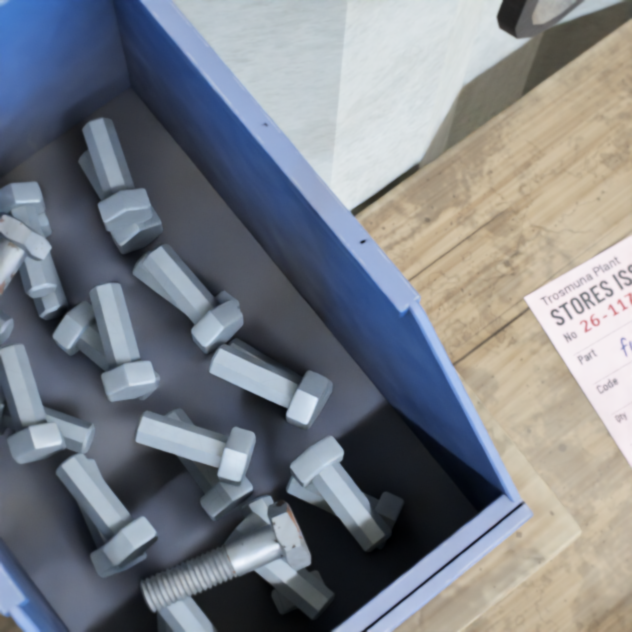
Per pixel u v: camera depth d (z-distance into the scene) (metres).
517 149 0.879
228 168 0.443
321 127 0.730
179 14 0.391
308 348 0.466
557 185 0.873
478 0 0.794
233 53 0.636
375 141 0.795
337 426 0.460
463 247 0.862
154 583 0.406
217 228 0.477
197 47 0.389
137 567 0.447
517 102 0.888
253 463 0.456
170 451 0.433
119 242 0.460
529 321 0.850
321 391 0.433
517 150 0.879
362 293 0.401
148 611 0.443
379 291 0.374
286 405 0.437
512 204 0.869
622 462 0.829
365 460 0.457
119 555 0.420
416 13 0.673
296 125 0.722
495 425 0.465
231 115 0.388
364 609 0.399
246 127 0.383
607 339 0.847
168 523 0.450
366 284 0.391
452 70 0.827
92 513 0.426
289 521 0.403
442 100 0.850
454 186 0.872
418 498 0.454
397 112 0.778
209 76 0.387
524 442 0.831
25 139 0.468
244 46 0.632
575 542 0.816
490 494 0.424
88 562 0.447
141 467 0.455
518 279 0.857
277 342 0.467
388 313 0.391
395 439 0.459
